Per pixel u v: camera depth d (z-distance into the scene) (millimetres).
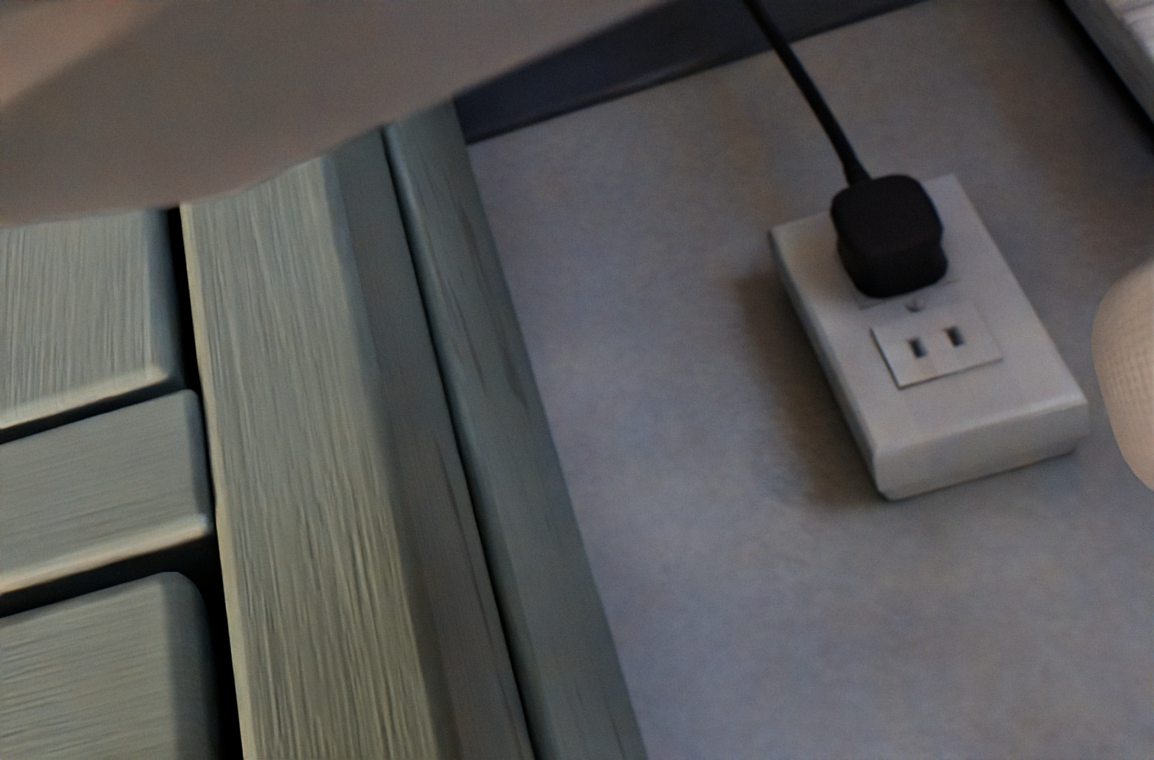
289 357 191
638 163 835
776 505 690
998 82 796
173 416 191
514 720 210
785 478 697
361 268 202
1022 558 643
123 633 174
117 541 182
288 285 199
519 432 388
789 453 704
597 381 758
